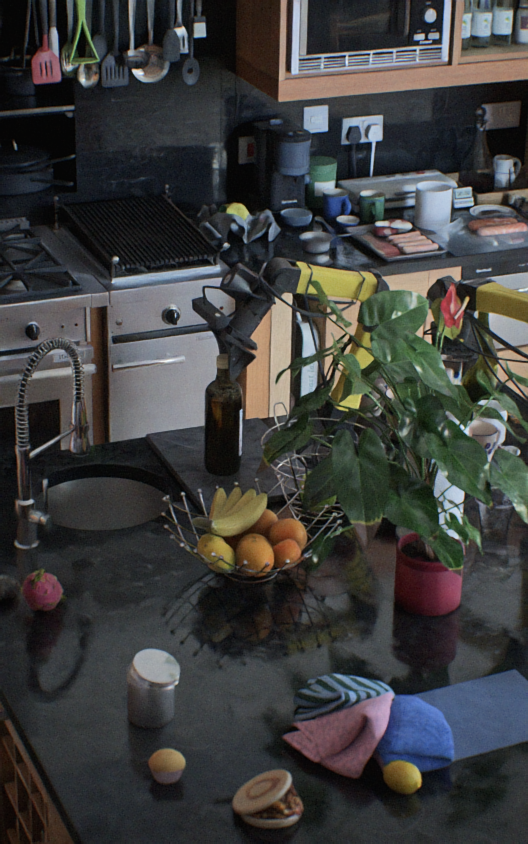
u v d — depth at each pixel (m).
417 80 5.737
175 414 5.560
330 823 3.091
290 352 5.664
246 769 3.224
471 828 3.086
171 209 5.752
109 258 5.375
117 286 5.330
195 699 3.418
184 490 4.183
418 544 3.721
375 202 5.858
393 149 6.194
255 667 3.521
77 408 3.975
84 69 5.602
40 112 5.667
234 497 3.882
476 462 3.496
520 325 5.852
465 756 3.272
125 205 5.764
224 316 4.012
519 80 6.280
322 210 6.005
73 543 3.947
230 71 5.851
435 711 3.320
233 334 4.063
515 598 3.776
